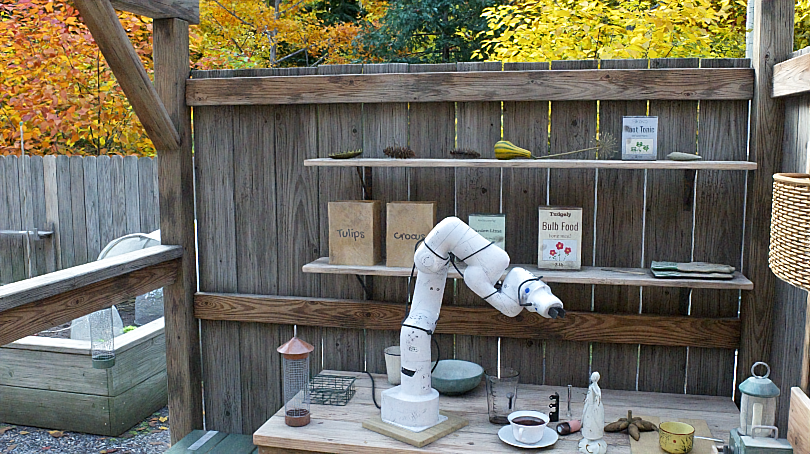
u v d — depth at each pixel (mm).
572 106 2198
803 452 1453
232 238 2505
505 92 2201
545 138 2227
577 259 2116
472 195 2300
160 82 2400
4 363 4091
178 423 2543
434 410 1912
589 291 2253
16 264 6935
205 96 2425
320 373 2400
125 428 4047
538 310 1763
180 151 2420
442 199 2323
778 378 1971
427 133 2309
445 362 2318
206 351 2582
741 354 2114
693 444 1806
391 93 2281
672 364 2221
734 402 2179
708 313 2180
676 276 2035
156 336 4342
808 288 1220
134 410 4132
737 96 2054
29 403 4083
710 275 1981
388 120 2332
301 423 1948
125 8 2183
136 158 6494
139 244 5630
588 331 2231
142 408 4211
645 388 2249
